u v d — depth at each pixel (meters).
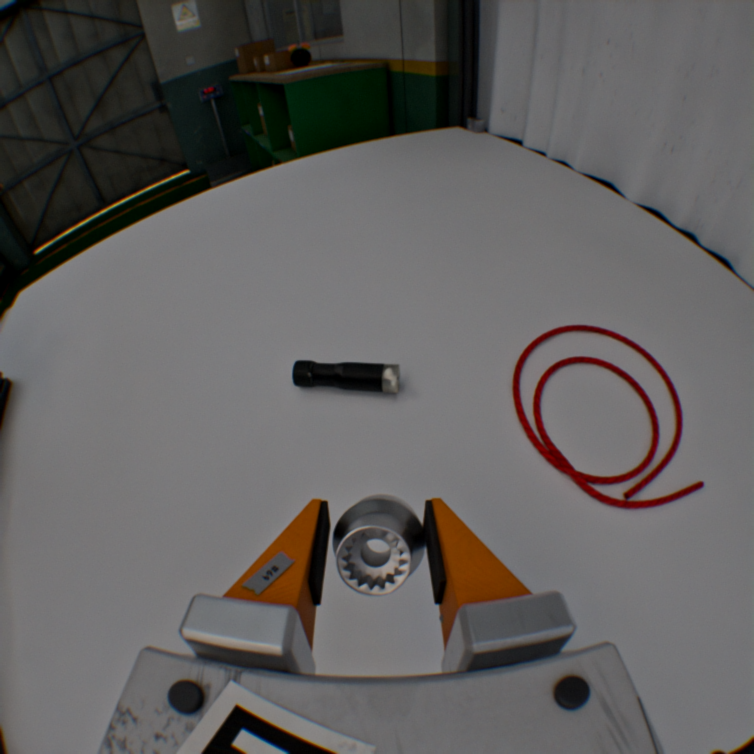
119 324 0.417
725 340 0.325
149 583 0.215
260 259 0.470
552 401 0.299
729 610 0.155
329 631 0.198
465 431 0.289
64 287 0.519
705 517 0.209
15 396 0.350
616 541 0.215
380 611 0.206
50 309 0.478
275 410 0.314
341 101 1.199
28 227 2.758
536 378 0.316
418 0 0.795
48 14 1.352
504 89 0.692
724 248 0.431
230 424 0.307
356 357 0.346
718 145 0.349
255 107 1.950
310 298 0.406
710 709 0.111
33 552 0.217
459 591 0.068
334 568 0.227
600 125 0.537
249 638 0.051
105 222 3.024
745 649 0.130
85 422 0.316
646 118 0.435
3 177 2.192
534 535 0.229
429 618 0.201
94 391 0.344
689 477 0.234
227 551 0.235
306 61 1.386
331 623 0.202
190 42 2.316
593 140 0.569
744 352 0.311
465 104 0.777
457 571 0.075
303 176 0.661
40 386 0.358
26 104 1.872
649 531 0.214
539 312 0.369
